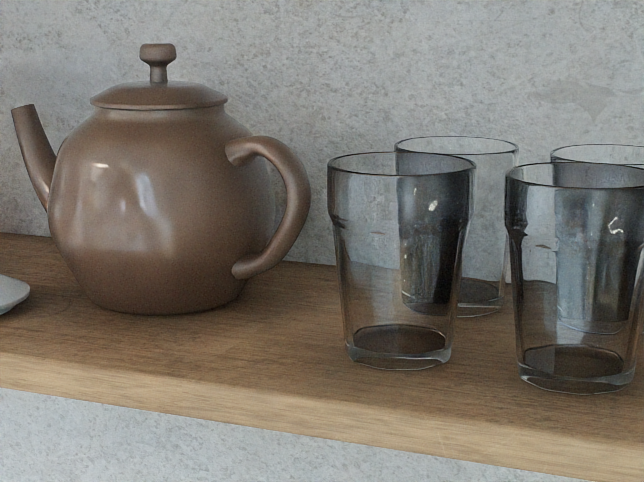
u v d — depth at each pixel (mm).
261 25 779
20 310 688
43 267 786
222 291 678
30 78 856
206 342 630
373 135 766
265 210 678
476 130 739
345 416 544
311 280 754
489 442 519
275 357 605
